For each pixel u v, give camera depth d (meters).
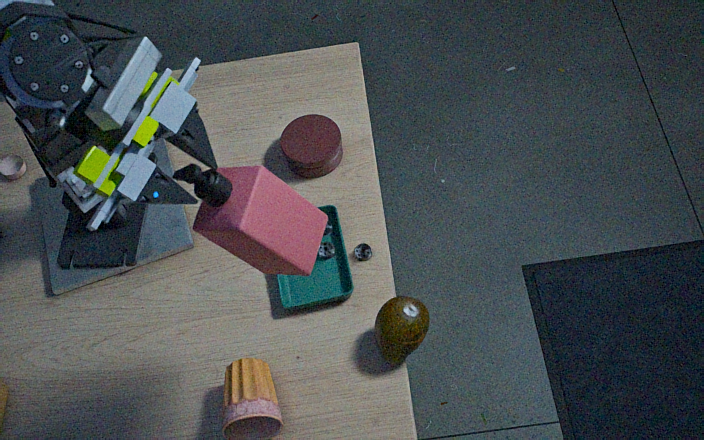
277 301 1.169
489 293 2.075
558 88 2.390
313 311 1.154
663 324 1.969
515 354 1.983
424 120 2.386
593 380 1.918
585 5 2.548
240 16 2.700
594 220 2.149
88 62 0.651
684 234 2.098
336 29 2.618
